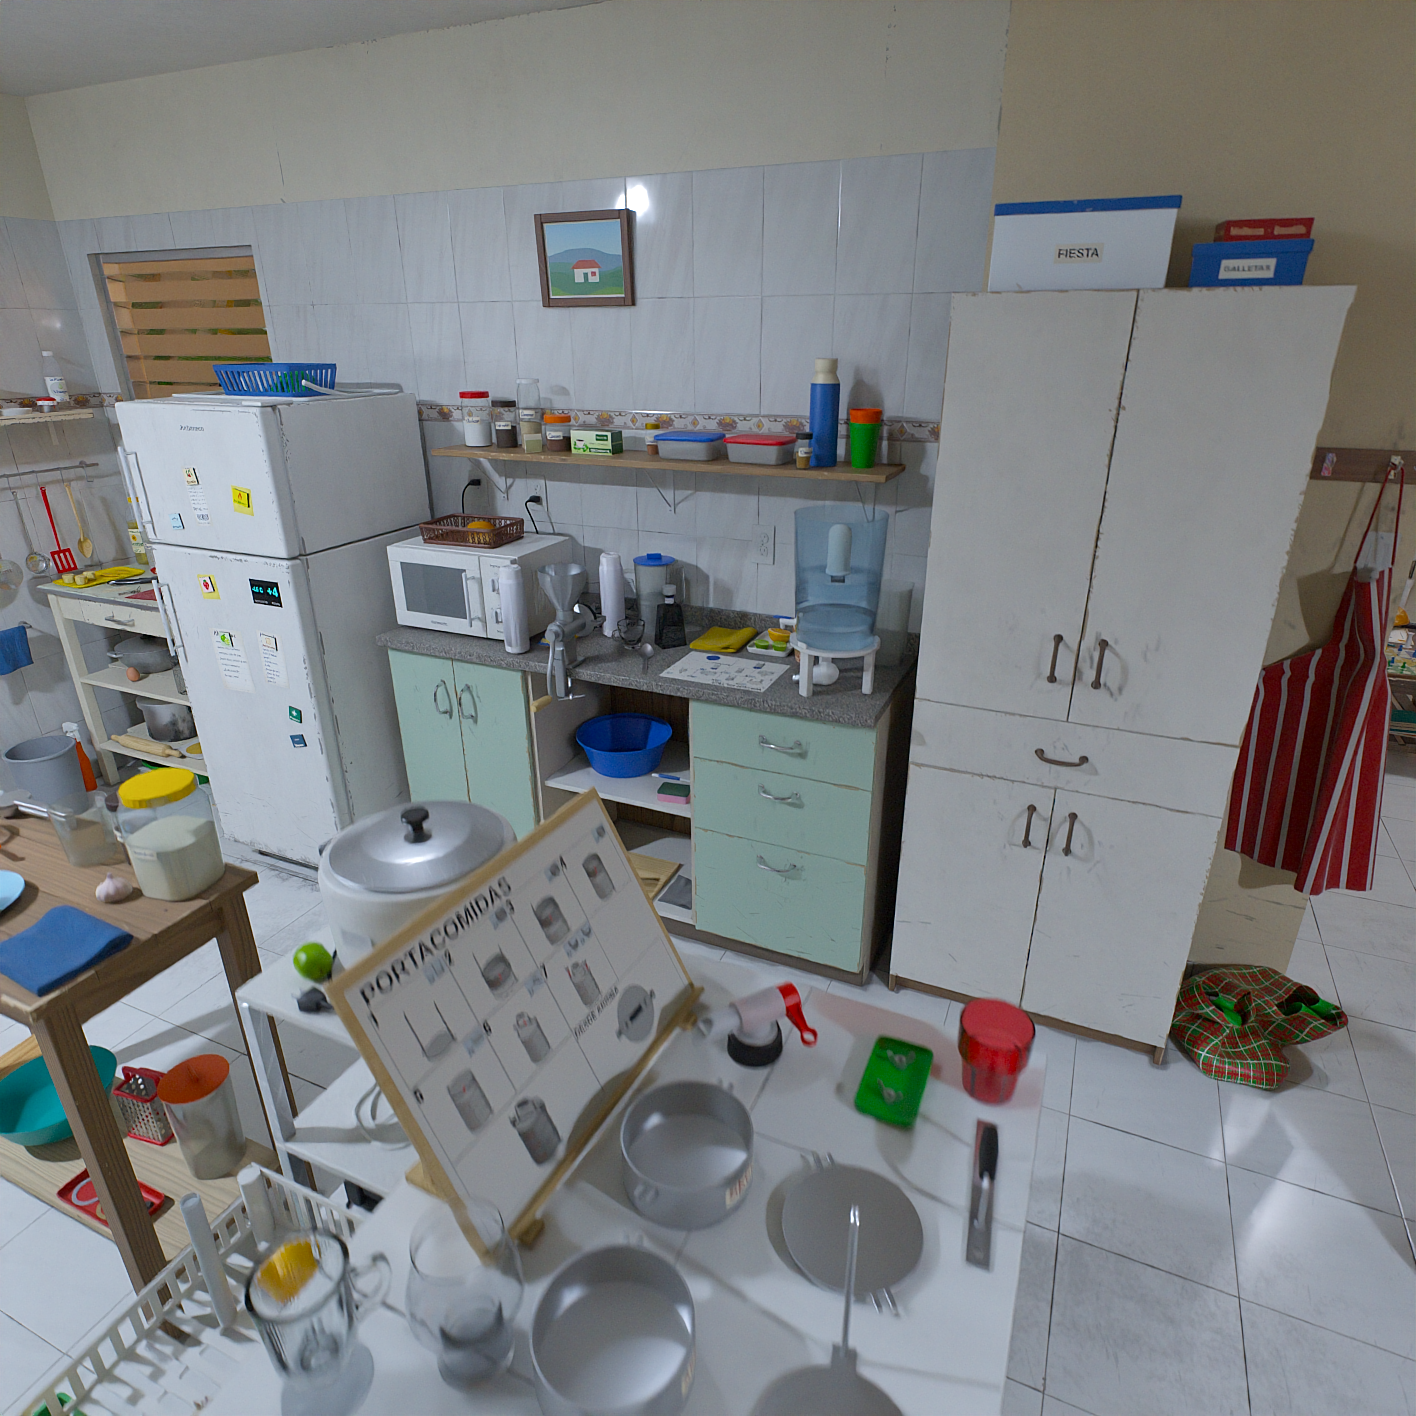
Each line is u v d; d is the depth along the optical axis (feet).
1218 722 6.217
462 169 8.436
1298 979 8.395
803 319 7.655
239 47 8.561
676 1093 3.194
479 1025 2.931
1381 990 8.251
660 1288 2.633
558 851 3.427
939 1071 3.468
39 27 7.973
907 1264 2.720
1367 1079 7.277
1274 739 7.267
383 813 4.014
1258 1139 6.744
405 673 9.022
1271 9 5.768
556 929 3.309
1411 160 5.754
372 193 8.918
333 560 8.617
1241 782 7.547
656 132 7.598
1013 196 6.712
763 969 8.560
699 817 8.144
